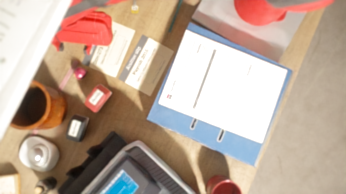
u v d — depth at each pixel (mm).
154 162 761
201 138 851
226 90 861
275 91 871
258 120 862
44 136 894
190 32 866
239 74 867
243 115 860
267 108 866
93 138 904
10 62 313
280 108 951
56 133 898
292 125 1730
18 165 884
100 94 837
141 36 936
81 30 744
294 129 1729
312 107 1746
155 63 932
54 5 324
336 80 1768
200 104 853
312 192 1711
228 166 926
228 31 944
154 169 752
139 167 745
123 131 912
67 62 915
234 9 950
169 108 851
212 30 944
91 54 921
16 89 316
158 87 929
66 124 901
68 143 898
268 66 875
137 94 922
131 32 934
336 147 1739
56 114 812
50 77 908
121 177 726
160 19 944
